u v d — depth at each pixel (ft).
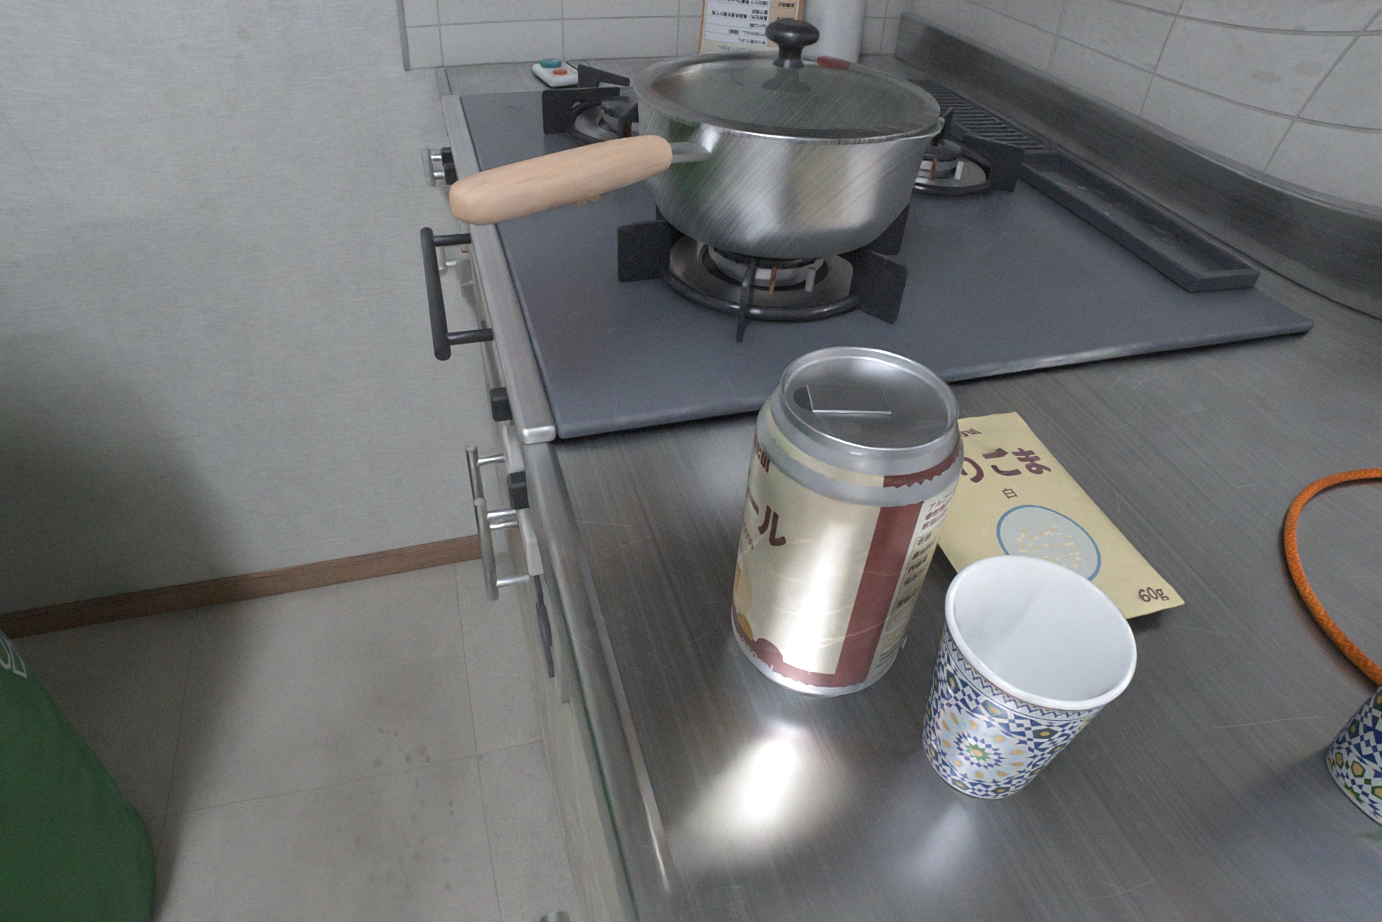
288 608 4.528
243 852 3.435
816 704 0.991
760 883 0.821
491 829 3.615
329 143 3.237
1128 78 2.494
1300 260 1.995
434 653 4.345
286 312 3.625
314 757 3.832
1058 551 1.150
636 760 0.918
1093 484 1.339
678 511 1.246
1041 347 1.613
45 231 3.092
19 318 3.264
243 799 3.630
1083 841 0.859
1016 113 2.950
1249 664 1.053
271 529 4.336
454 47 3.150
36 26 2.732
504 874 3.459
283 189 3.292
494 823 3.638
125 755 3.751
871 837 0.863
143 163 3.049
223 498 4.125
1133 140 2.444
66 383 3.490
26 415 3.524
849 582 0.830
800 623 0.888
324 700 4.083
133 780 3.657
